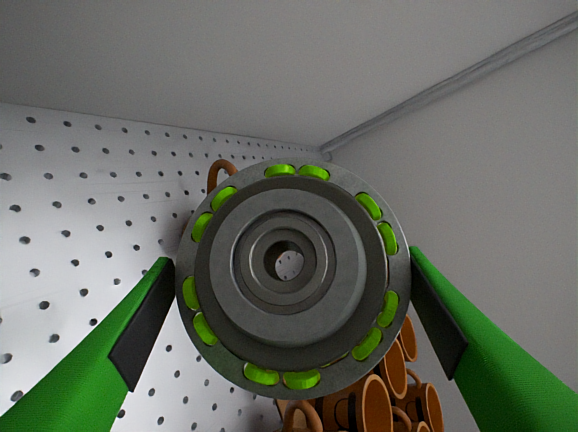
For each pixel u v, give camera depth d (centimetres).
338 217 7.2
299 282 7.1
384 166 63.5
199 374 27.9
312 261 7.2
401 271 8.6
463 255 57.6
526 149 49.9
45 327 20.1
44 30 17.7
